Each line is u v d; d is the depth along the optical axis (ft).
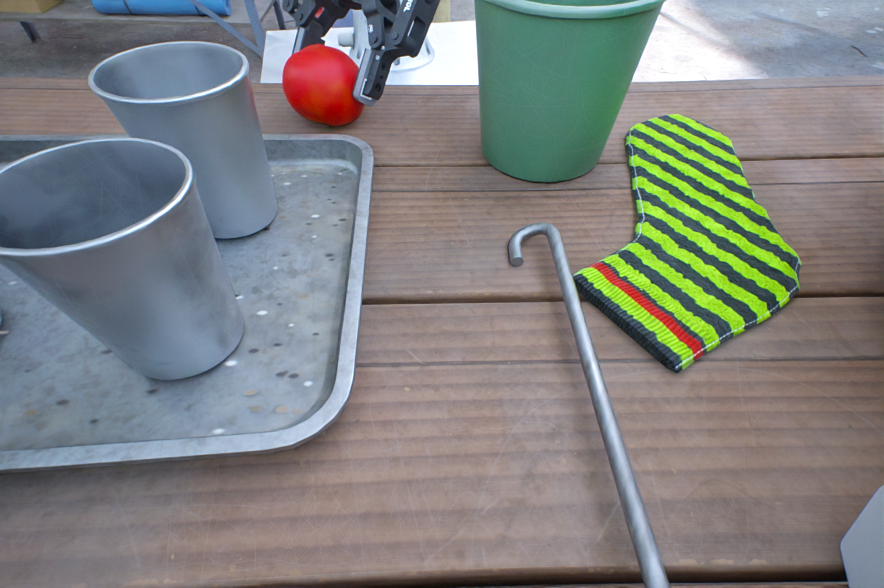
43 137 1.132
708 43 8.222
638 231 1.017
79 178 0.675
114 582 0.593
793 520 0.650
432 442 0.712
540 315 0.883
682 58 7.817
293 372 0.783
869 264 0.984
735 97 1.477
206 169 0.852
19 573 0.599
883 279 0.955
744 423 0.743
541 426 0.732
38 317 0.857
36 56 7.468
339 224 1.043
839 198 1.132
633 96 1.484
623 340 0.847
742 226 1.021
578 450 0.708
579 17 0.851
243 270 0.942
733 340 0.851
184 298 0.651
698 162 1.186
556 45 0.900
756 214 1.048
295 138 1.157
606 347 0.836
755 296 0.887
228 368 0.788
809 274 0.963
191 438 0.637
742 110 1.421
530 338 0.846
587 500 0.660
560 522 0.641
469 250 1.001
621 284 0.897
